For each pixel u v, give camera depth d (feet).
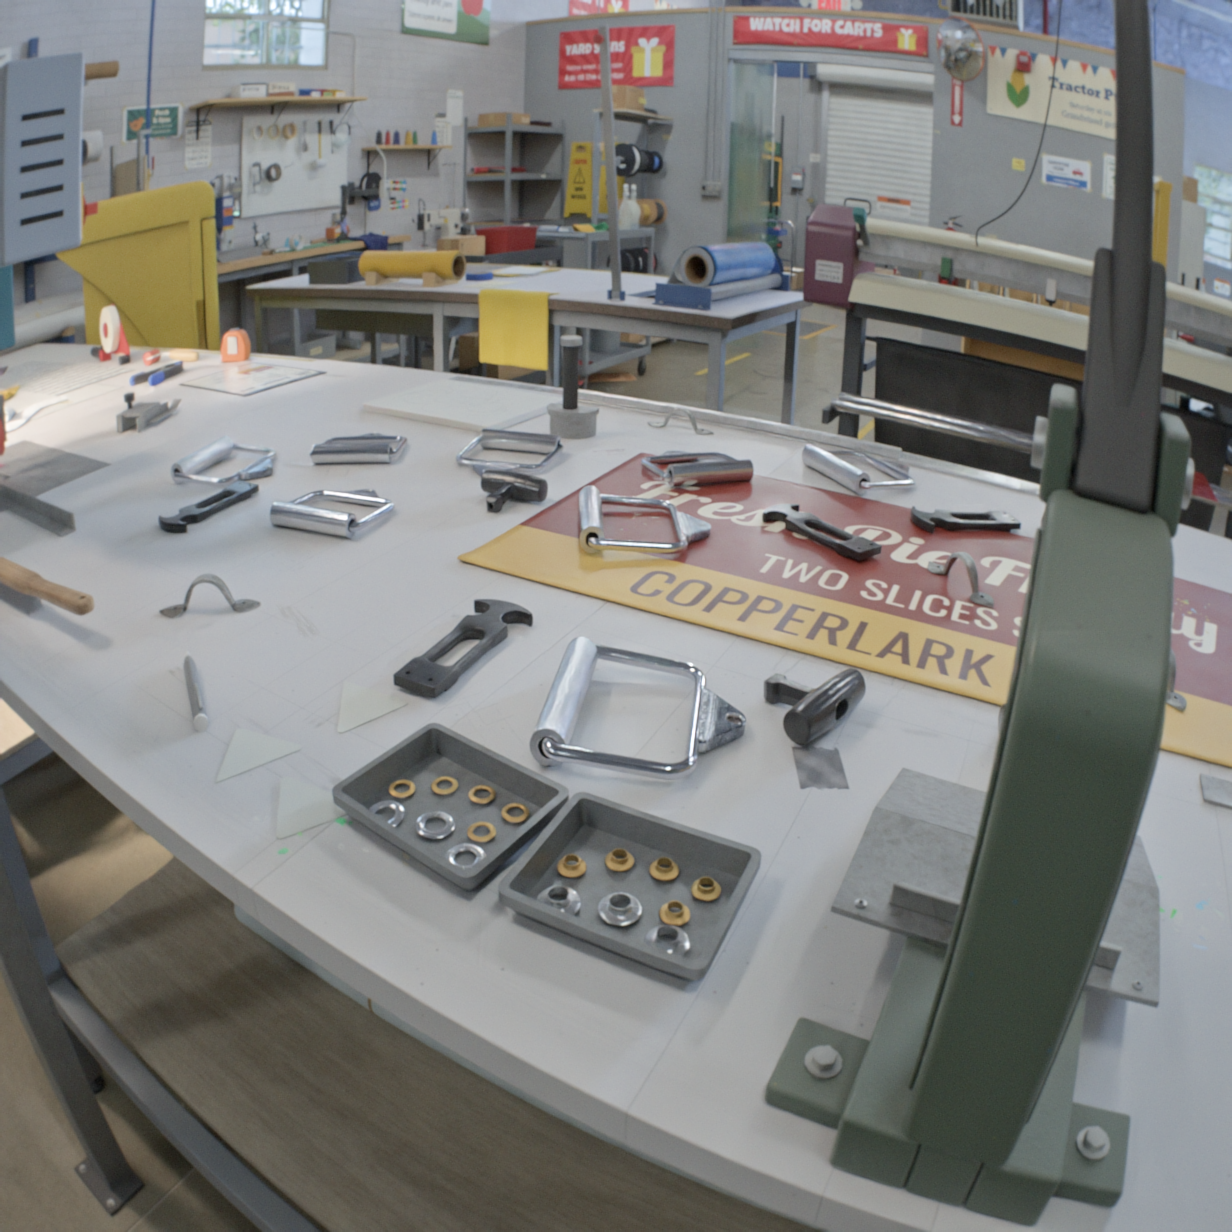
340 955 1.564
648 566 3.163
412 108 21.279
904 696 2.446
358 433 4.630
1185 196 21.072
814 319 31.665
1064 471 1.032
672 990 1.530
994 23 21.398
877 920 1.499
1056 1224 1.051
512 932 1.640
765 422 4.783
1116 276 0.995
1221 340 7.124
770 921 1.687
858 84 36.088
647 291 10.319
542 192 26.155
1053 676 0.862
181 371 6.362
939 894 1.491
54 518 3.455
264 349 12.442
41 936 3.673
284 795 1.942
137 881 5.700
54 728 2.079
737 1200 3.156
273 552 3.190
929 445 9.938
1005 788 0.907
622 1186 3.214
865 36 20.152
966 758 2.179
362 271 11.250
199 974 3.955
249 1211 2.956
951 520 3.615
